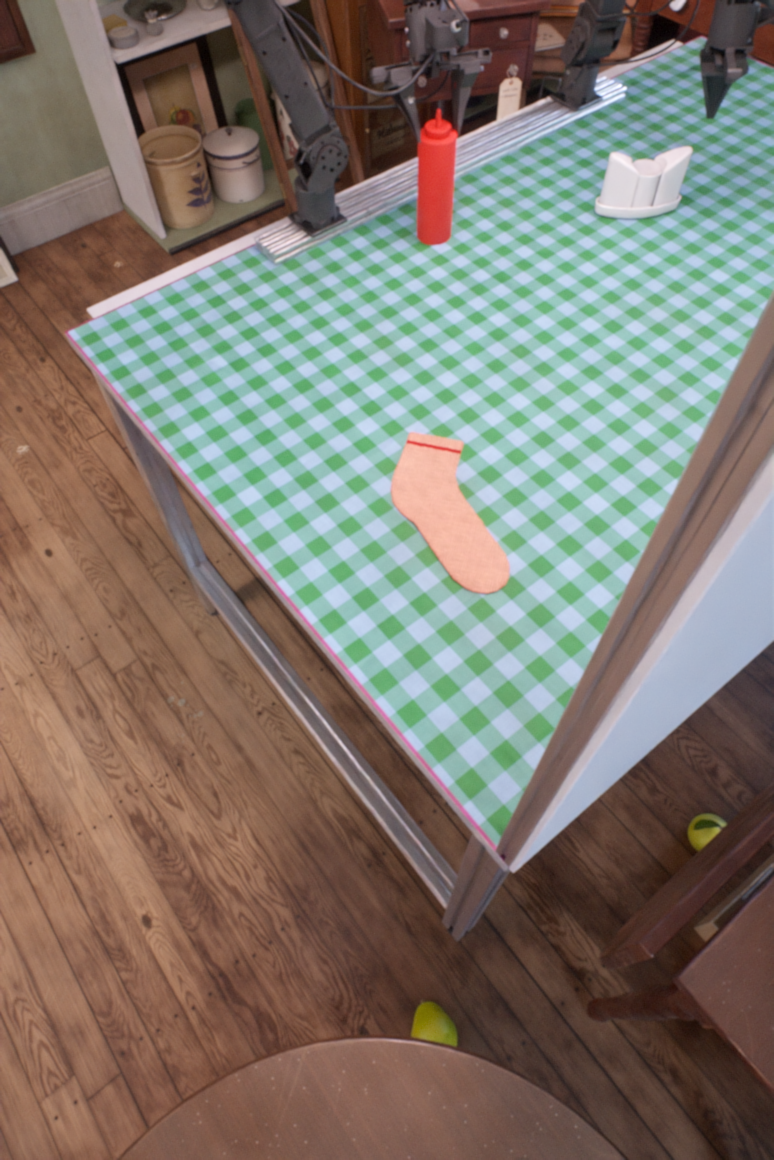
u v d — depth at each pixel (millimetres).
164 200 2468
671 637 275
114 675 1689
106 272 2469
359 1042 707
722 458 214
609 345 1045
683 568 248
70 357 2253
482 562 853
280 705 1641
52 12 2150
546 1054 1288
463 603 829
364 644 804
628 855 1459
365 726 1612
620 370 1018
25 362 2246
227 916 1416
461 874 949
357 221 1199
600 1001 1231
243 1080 693
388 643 804
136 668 1697
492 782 722
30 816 1524
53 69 2247
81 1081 1282
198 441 966
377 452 949
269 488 922
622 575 844
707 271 1127
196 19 2153
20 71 2199
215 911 1421
